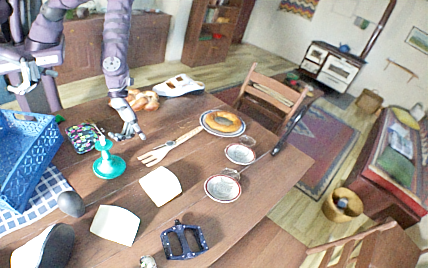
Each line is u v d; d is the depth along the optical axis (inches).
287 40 161.97
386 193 54.83
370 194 57.98
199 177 27.02
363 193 59.58
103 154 22.48
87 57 82.54
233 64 136.66
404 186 52.97
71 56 76.37
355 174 66.25
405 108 124.76
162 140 30.66
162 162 27.58
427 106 112.72
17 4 21.80
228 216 23.49
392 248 34.51
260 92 51.96
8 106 64.26
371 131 101.93
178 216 22.20
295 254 31.77
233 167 29.57
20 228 15.76
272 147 34.67
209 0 95.18
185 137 31.45
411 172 52.82
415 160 65.79
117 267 16.32
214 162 29.56
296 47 160.14
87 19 69.71
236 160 30.39
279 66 155.44
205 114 36.50
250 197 26.20
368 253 19.46
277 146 31.27
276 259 30.61
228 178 27.15
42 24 24.35
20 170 17.14
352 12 118.92
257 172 29.75
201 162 29.05
